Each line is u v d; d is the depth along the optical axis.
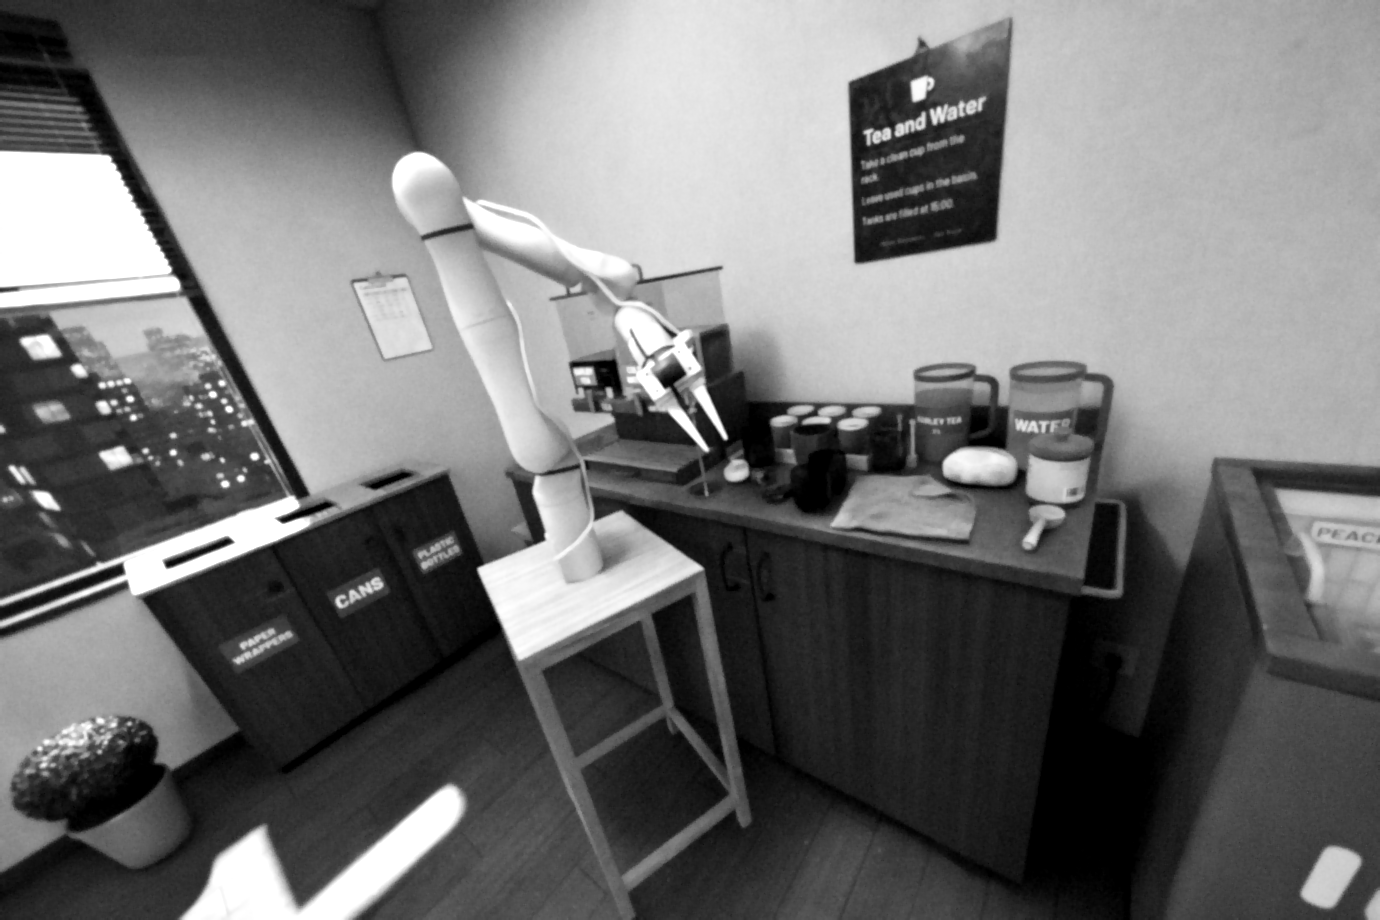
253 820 1.563
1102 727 1.310
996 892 1.076
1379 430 0.822
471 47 1.674
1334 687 0.506
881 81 1.029
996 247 1.031
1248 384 0.891
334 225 1.890
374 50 1.914
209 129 1.606
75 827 1.391
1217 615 0.729
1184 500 1.015
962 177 1.013
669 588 0.934
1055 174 0.932
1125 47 0.818
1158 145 0.840
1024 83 0.907
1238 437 0.928
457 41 1.701
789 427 1.262
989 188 0.994
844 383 1.358
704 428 1.332
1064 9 0.841
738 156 1.279
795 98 1.144
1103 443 1.033
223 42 1.605
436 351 2.235
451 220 0.746
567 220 1.733
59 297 1.396
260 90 1.686
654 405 1.214
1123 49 0.820
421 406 2.216
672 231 1.492
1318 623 0.568
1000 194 0.992
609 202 1.590
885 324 1.229
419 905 1.250
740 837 1.269
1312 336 0.824
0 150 1.295
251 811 1.595
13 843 1.488
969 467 0.971
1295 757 0.551
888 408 1.279
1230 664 0.638
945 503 0.933
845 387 1.361
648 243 1.563
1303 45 0.718
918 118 1.017
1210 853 0.655
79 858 1.544
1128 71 0.827
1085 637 1.246
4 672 1.435
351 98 1.879
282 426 1.849
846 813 1.279
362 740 1.794
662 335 0.883
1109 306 0.962
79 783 1.315
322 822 1.514
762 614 1.153
